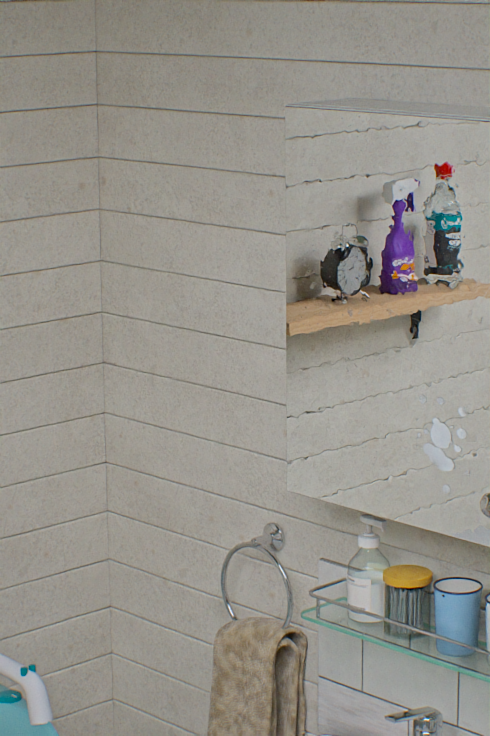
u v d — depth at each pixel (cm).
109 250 325.6
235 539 312.8
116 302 326.3
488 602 259.1
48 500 327.4
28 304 317.9
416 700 285.3
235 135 297.7
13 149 310.8
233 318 304.7
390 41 270.5
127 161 318.4
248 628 303.7
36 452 323.9
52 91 314.6
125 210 320.7
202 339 311.1
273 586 307.6
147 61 310.6
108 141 321.2
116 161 320.5
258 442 304.9
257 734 303.0
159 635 332.0
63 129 317.5
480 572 273.9
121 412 330.1
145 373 323.6
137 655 337.7
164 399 320.8
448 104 264.4
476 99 260.6
